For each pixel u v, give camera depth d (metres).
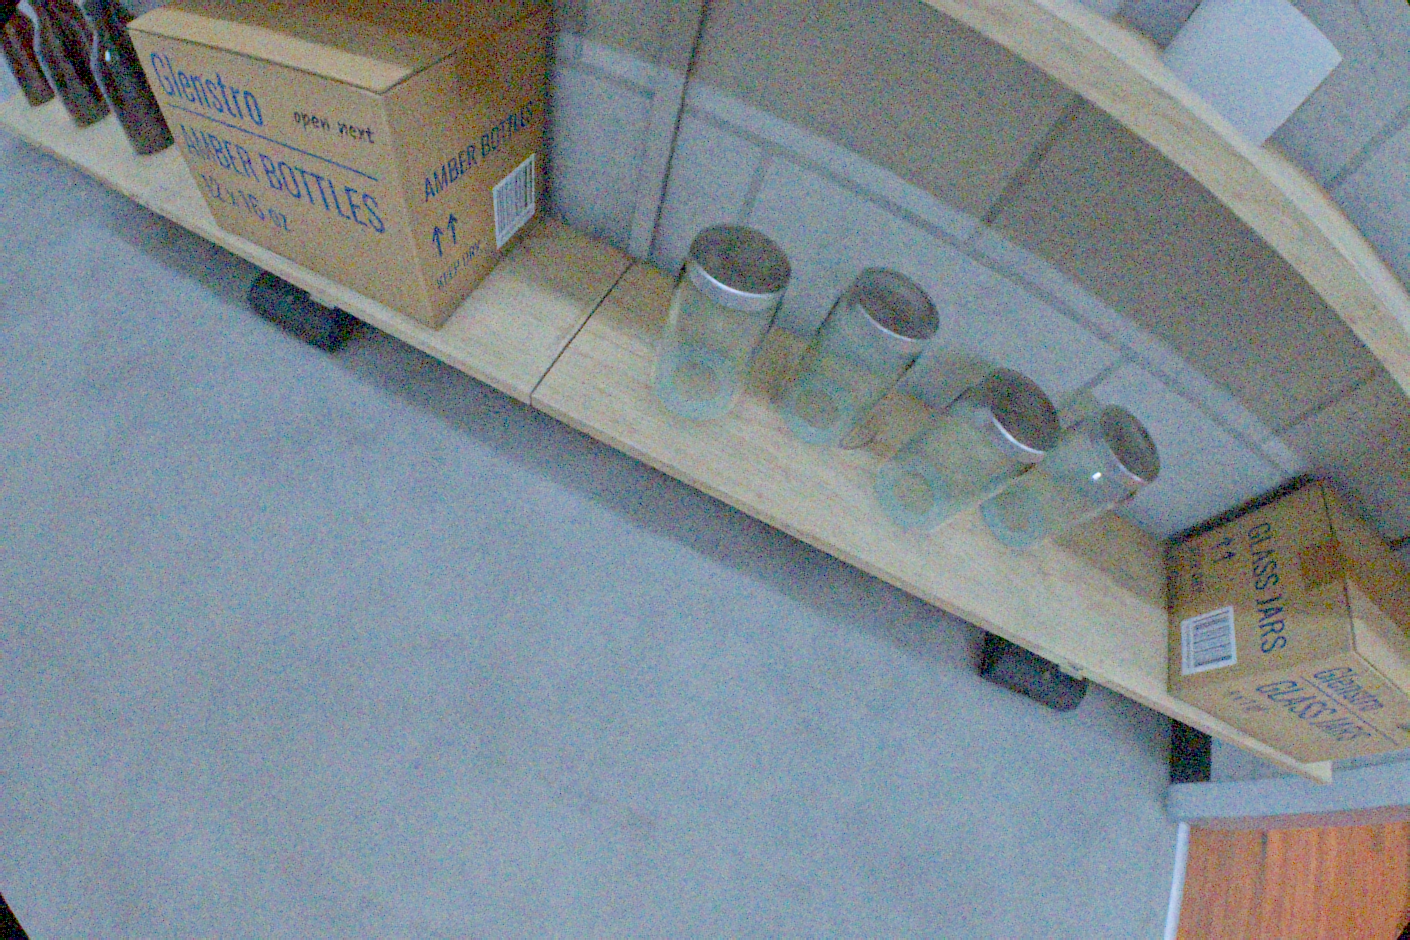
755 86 0.404
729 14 0.362
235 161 0.369
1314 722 0.419
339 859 0.562
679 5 0.358
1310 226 0.142
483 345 0.487
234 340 0.842
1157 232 0.358
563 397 0.483
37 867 0.393
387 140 0.306
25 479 0.612
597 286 0.554
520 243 0.557
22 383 0.669
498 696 0.717
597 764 0.710
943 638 0.933
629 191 0.536
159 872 0.469
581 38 0.415
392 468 0.824
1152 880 0.793
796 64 0.377
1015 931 0.711
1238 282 0.351
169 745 0.549
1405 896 0.881
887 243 0.475
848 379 0.583
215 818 0.531
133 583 0.622
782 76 0.389
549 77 0.456
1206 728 0.504
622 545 0.867
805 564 0.934
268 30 0.286
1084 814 0.833
